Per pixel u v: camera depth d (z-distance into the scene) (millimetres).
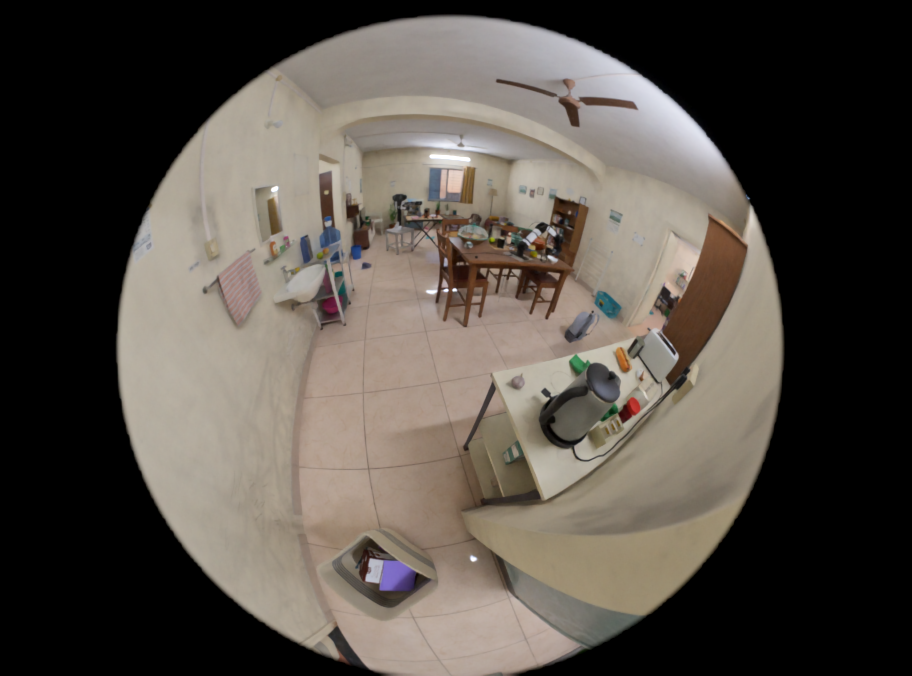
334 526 688
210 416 299
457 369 1688
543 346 1963
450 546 718
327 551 523
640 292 2024
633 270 2055
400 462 1112
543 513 271
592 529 98
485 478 965
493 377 637
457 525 831
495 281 2893
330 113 603
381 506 875
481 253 1639
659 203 970
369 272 2918
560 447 459
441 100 850
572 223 3075
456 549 702
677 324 562
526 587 281
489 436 831
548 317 2298
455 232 2319
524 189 4115
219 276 360
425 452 1181
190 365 225
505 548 286
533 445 471
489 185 4726
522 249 1604
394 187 4232
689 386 227
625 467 225
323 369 1558
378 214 4306
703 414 82
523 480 677
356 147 2297
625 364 655
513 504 567
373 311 2179
